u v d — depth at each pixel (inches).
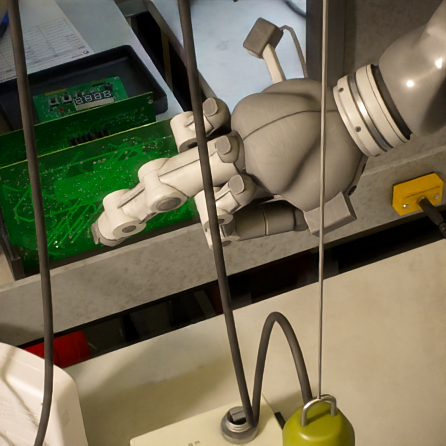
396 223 50.03
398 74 27.80
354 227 44.64
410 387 41.94
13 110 56.37
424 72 27.45
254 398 26.13
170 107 55.97
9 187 44.24
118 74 58.14
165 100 55.11
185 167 28.99
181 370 43.26
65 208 46.02
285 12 61.82
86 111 47.24
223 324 44.90
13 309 40.31
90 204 46.41
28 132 20.65
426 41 27.45
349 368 42.80
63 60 59.65
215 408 41.79
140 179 29.63
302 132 28.09
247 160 28.55
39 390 35.05
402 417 40.94
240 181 28.05
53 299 40.76
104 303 41.92
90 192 46.00
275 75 30.64
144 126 44.94
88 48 60.35
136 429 41.31
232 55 59.03
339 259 54.28
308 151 28.33
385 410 41.22
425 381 42.10
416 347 43.37
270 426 38.55
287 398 41.93
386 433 40.46
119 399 42.40
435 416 40.88
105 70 58.48
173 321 90.48
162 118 55.33
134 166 46.04
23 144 47.08
